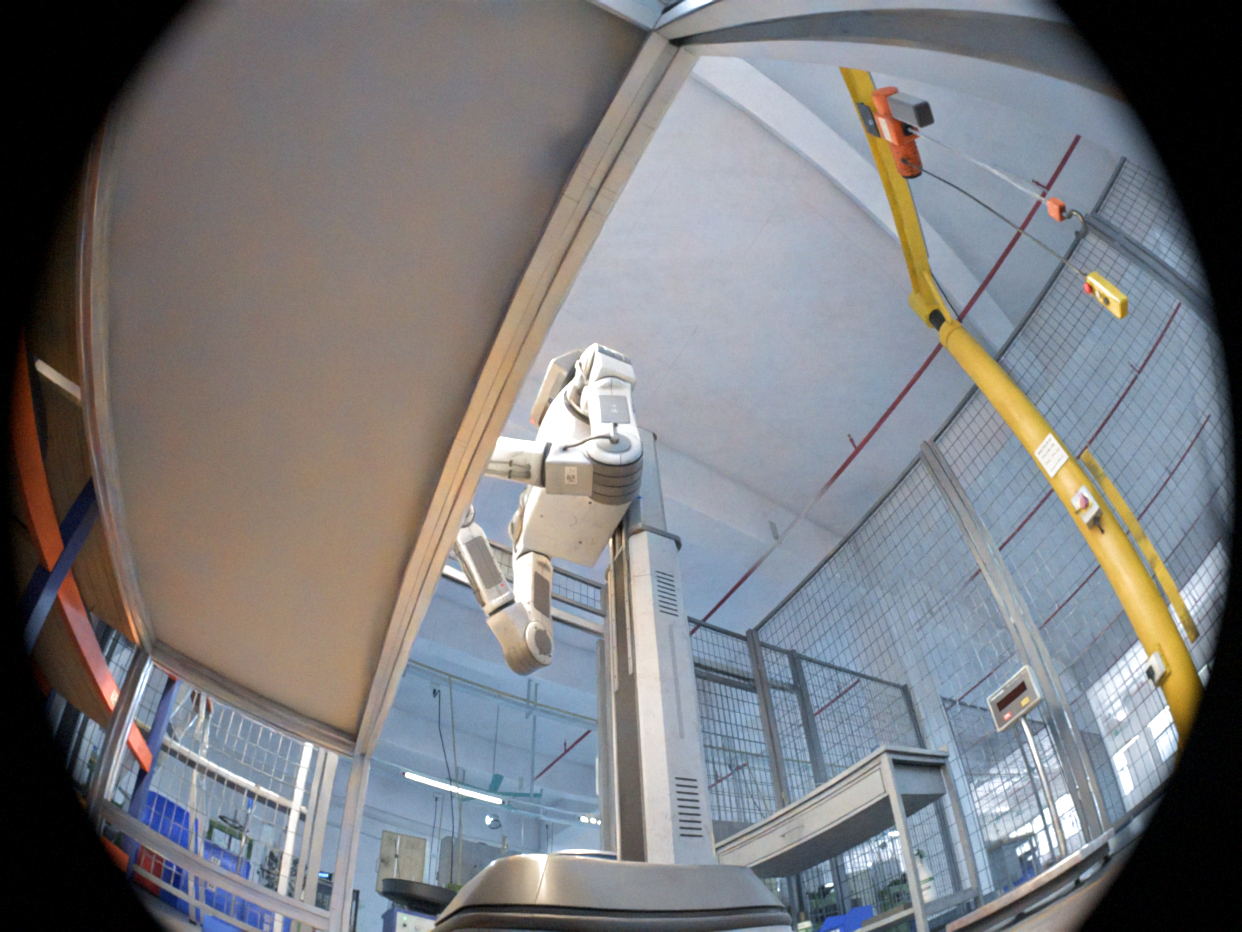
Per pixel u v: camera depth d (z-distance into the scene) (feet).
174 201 1.605
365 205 1.794
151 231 1.653
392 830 31.129
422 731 27.969
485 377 2.088
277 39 1.318
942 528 17.795
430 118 1.630
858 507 20.256
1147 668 3.766
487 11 1.412
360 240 1.874
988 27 0.232
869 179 11.222
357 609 3.138
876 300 15.295
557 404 4.213
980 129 11.704
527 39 1.491
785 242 14.298
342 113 1.563
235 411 2.269
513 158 1.752
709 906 1.660
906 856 5.239
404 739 27.020
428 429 2.407
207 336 2.016
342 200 1.768
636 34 1.499
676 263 14.666
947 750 7.060
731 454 18.558
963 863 11.394
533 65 1.551
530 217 1.889
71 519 2.302
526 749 30.720
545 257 1.825
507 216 1.881
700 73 9.900
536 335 1.998
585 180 1.671
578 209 1.764
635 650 3.147
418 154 1.705
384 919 9.432
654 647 3.085
